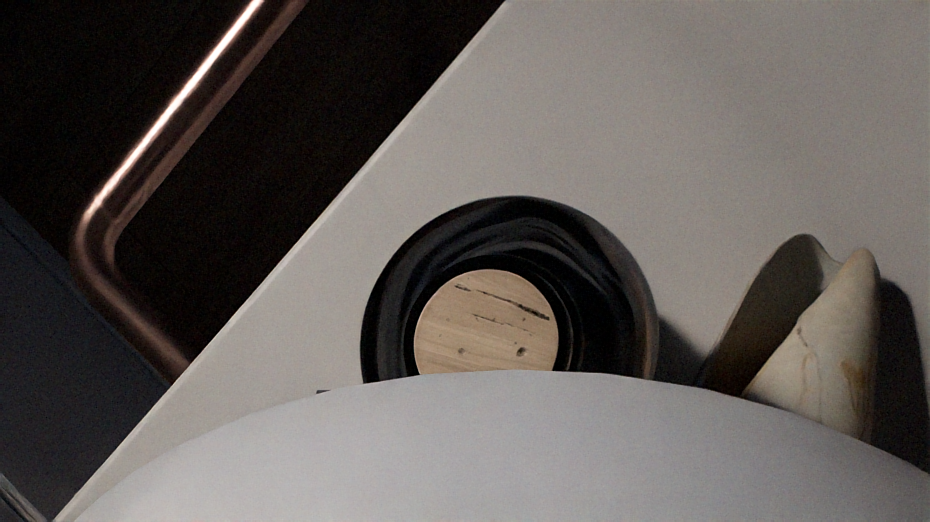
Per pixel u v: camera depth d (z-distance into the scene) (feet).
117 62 3.342
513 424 0.232
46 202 3.437
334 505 0.216
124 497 0.262
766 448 0.229
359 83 3.196
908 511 0.222
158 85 3.323
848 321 0.662
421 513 0.207
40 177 3.433
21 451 1.941
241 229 3.315
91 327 2.874
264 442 0.250
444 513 0.206
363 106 3.200
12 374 2.237
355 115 3.208
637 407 0.239
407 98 3.171
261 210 3.296
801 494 0.215
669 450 0.223
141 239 3.385
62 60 3.378
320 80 3.219
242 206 3.307
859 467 0.233
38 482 1.895
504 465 0.218
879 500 0.222
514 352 0.431
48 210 3.439
